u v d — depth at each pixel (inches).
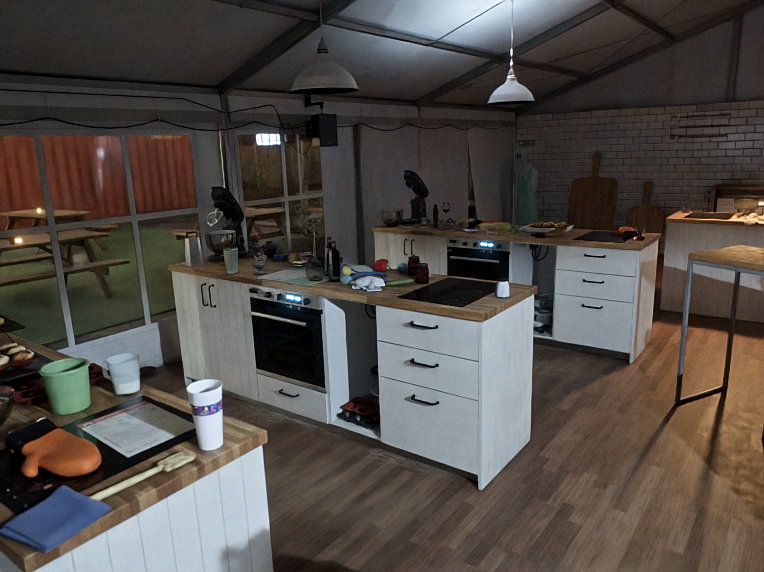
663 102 324.11
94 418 68.02
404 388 119.80
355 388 142.35
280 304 137.41
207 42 158.55
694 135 312.68
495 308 108.09
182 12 139.91
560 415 143.53
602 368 171.97
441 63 238.05
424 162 293.06
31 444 59.37
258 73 190.71
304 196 230.17
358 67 212.23
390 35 186.77
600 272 174.55
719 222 208.96
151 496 53.21
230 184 198.28
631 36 286.68
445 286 125.23
